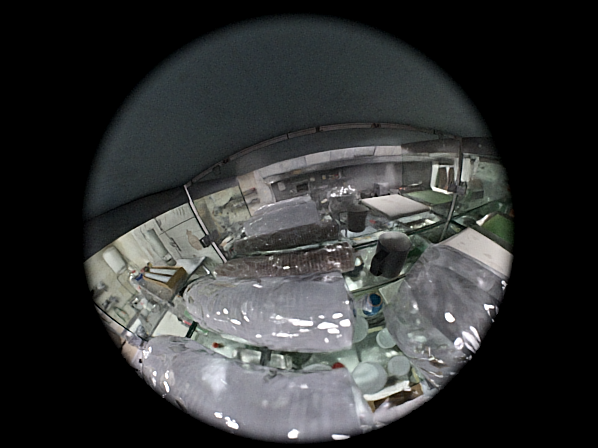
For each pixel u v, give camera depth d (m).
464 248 0.128
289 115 0.122
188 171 0.175
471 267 0.052
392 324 0.096
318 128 0.192
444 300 0.061
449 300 0.057
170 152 0.082
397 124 0.159
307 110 0.116
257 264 0.262
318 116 0.139
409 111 0.091
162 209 0.175
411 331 0.064
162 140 0.055
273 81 0.053
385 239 0.231
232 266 0.274
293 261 0.247
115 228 0.064
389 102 0.082
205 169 0.224
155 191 0.149
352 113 0.131
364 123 0.174
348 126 0.183
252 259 0.282
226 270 0.273
